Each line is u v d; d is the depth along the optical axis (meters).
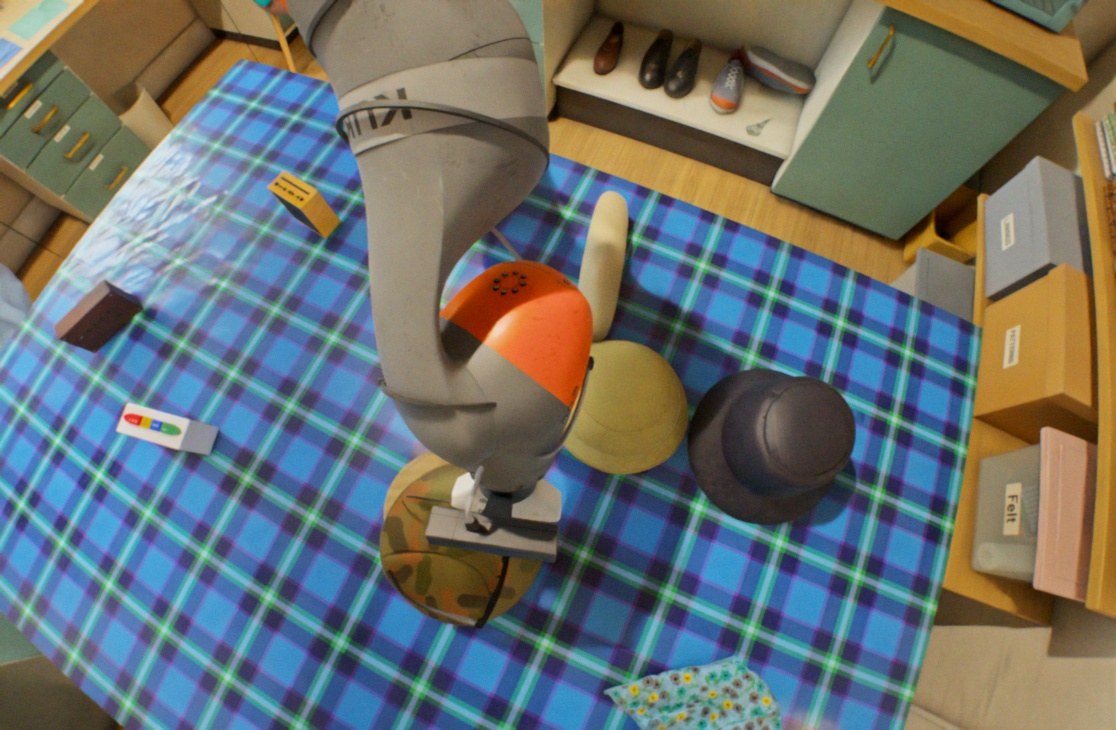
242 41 2.138
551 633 0.635
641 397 0.622
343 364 0.767
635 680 0.614
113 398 0.745
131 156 1.609
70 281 0.826
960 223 1.642
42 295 0.816
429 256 0.259
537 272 0.332
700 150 1.797
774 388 0.608
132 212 0.880
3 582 0.632
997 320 1.008
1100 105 1.110
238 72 1.015
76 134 1.380
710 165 1.846
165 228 0.864
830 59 1.458
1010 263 1.019
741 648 0.626
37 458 0.706
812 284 0.819
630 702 0.589
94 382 0.755
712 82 1.716
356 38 0.219
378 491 0.699
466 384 0.291
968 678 0.966
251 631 0.628
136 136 1.595
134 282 0.823
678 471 0.710
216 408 0.741
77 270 0.835
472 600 0.587
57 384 0.753
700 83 1.713
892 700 0.596
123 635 0.617
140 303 0.807
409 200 0.253
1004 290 1.028
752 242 0.847
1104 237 0.752
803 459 0.565
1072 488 0.720
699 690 0.590
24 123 1.206
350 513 0.688
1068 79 0.880
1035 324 0.880
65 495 0.686
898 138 1.290
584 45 1.782
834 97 1.272
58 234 1.769
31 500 0.681
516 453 0.358
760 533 0.679
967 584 0.859
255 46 2.136
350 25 0.216
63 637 0.610
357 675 0.613
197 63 2.110
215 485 0.699
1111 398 0.643
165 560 0.658
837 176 1.519
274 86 0.993
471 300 0.324
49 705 0.755
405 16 0.213
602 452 0.680
